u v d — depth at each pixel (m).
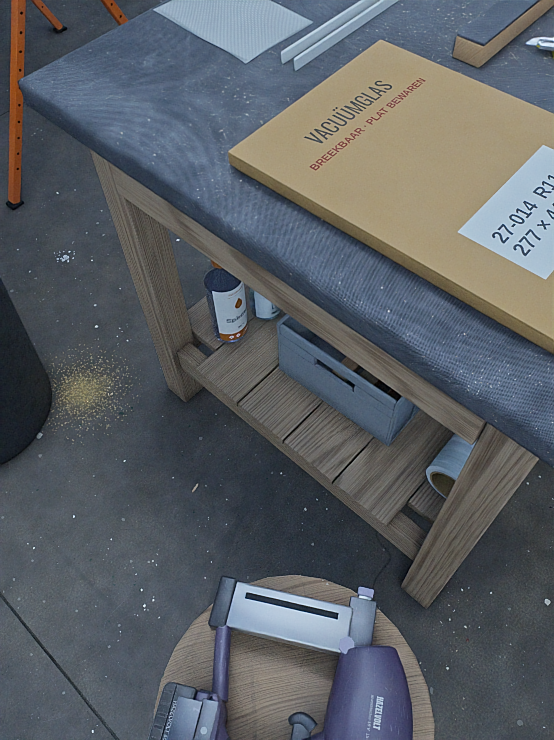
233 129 0.855
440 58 0.931
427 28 0.975
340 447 1.319
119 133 0.857
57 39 2.624
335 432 1.338
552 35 0.955
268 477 1.544
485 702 1.270
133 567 1.434
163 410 1.654
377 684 0.670
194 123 0.864
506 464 0.783
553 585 1.389
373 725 0.645
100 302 1.857
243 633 0.771
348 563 1.426
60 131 2.295
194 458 1.577
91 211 2.065
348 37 0.967
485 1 1.012
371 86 0.853
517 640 1.330
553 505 1.487
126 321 1.816
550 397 0.619
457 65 0.920
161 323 1.377
